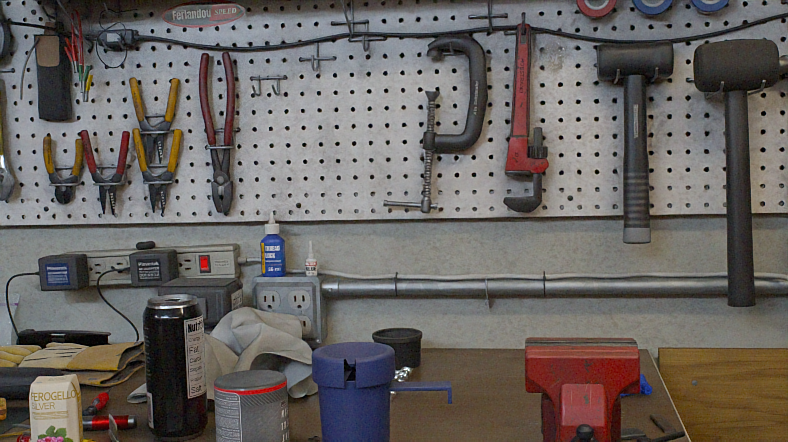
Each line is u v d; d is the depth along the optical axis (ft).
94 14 5.031
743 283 4.425
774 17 4.557
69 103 5.063
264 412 3.219
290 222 5.082
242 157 5.000
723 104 4.644
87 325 5.299
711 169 4.683
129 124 5.066
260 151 4.983
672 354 4.836
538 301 4.943
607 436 2.890
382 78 4.858
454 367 4.633
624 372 2.906
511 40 4.751
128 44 4.947
